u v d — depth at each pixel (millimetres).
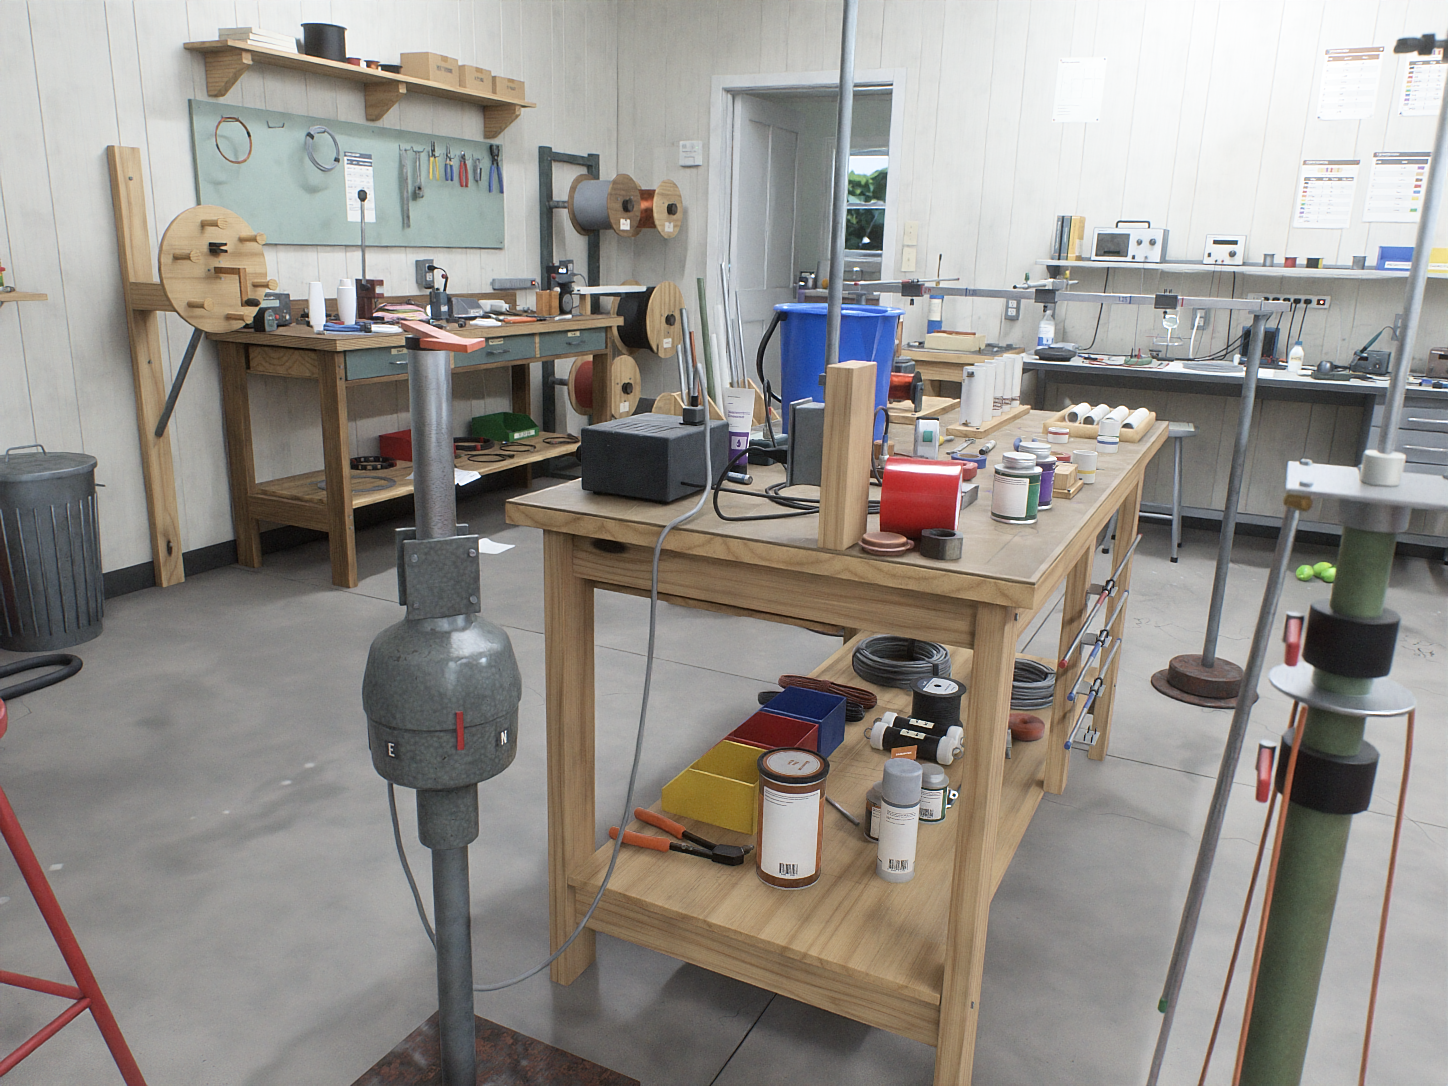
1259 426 5069
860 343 2194
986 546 1502
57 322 3544
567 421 6170
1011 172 5307
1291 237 4846
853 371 1395
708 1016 1850
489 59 5177
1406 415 4224
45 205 3458
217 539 4207
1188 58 4870
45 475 3211
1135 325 5211
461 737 1348
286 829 2390
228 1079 1682
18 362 3453
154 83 3721
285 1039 1769
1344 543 748
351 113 4491
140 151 3711
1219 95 4849
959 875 1524
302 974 1925
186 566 4096
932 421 2079
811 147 9294
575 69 5775
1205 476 5220
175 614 3703
